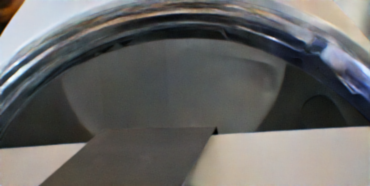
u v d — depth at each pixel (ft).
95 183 0.323
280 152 0.376
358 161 0.362
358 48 0.532
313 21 0.527
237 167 0.362
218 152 0.381
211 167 0.364
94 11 0.522
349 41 0.531
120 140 0.390
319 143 0.384
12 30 0.598
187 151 0.364
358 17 1.074
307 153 0.373
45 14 0.560
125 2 0.522
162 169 0.338
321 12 0.547
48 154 0.394
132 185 0.318
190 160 0.349
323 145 0.381
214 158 0.374
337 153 0.371
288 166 0.360
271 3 0.524
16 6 1.193
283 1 0.528
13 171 0.376
